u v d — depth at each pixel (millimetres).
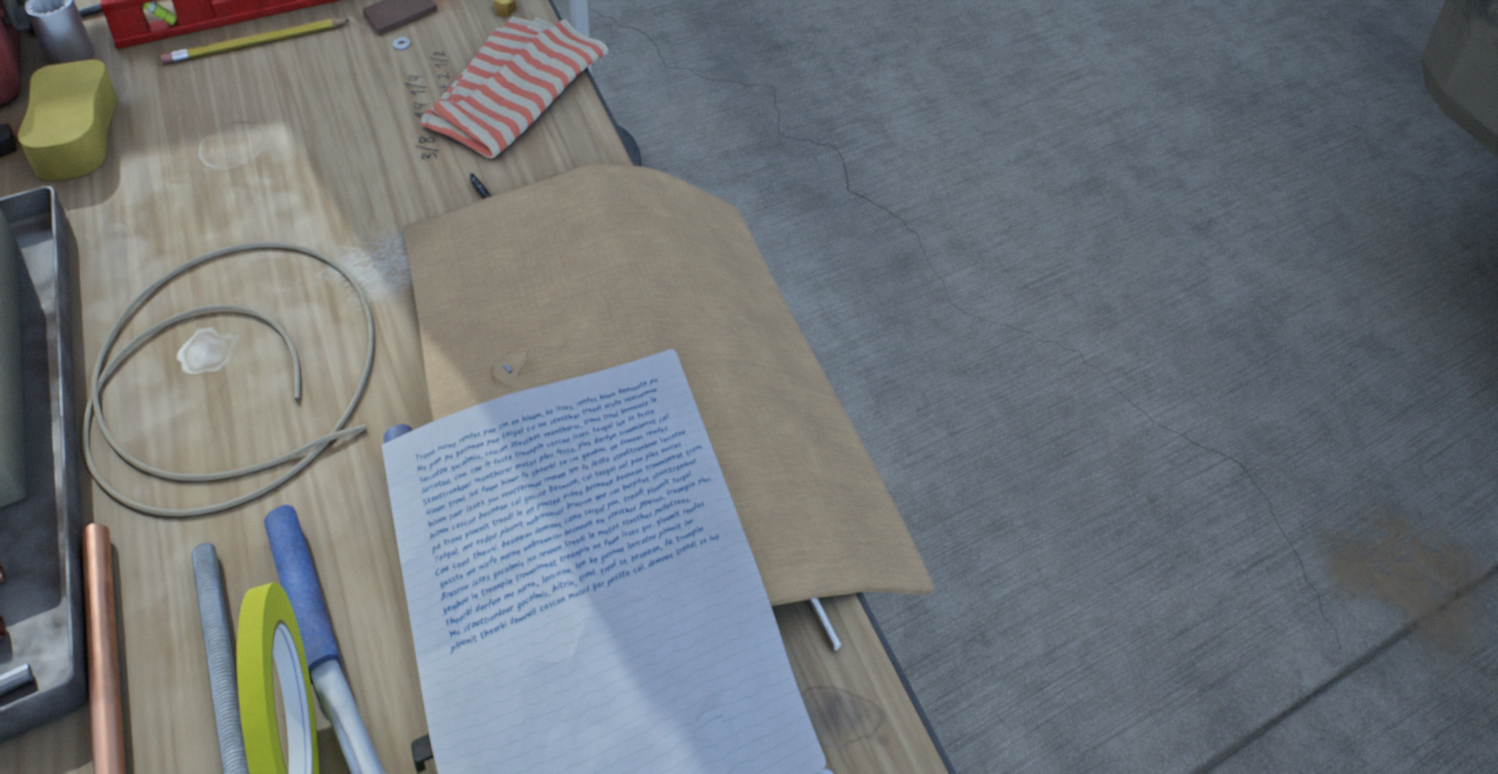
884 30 2415
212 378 768
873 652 661
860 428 1734
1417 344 1898
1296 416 1787
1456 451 1757
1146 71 2363
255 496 708
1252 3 2548
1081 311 1912
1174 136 2228
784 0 2471
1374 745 1446
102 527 676
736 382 772
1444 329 1923
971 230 2028
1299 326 1913
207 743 610
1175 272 1983
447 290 814
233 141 924
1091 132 2224
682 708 612
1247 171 2169
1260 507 1673
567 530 673
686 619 640
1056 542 1619
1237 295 1953
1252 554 1621
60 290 782
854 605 680
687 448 711
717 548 667
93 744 594
